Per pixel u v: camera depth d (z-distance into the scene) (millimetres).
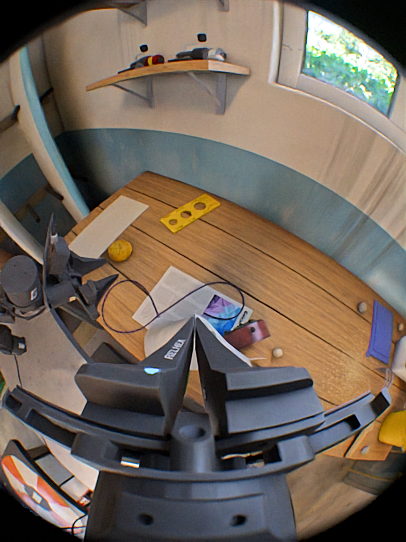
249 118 369
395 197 239
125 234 581
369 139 202
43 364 374
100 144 799
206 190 691
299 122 299
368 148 221
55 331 430
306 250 547
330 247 515
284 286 486
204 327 104
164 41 221
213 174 608
